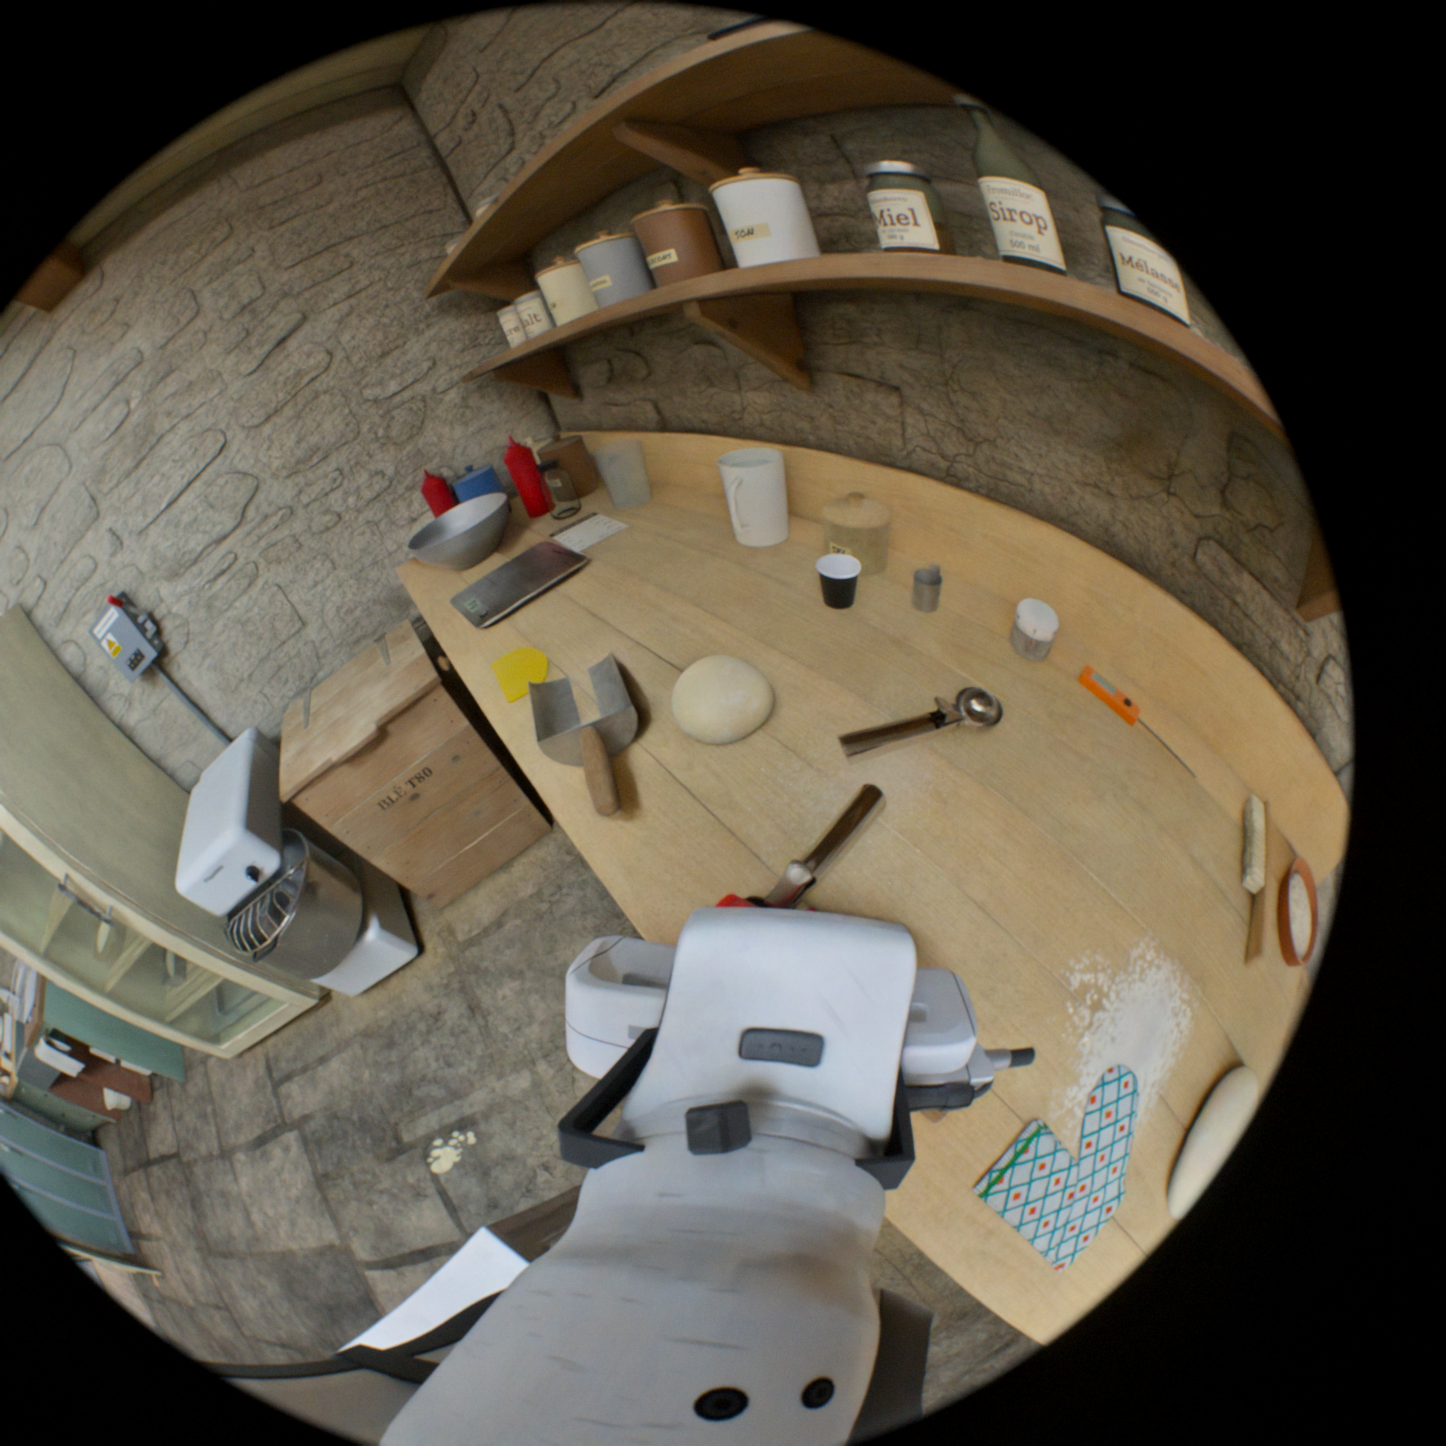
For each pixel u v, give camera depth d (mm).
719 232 411
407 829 1238
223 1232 597
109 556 708
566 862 1478
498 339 1030
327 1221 742
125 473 618
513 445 996
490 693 676
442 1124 991
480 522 914
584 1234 61
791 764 446
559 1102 985
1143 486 199
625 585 758
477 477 1109
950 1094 104
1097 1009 181
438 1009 1251
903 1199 167
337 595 1251
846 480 607
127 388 468
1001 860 305
